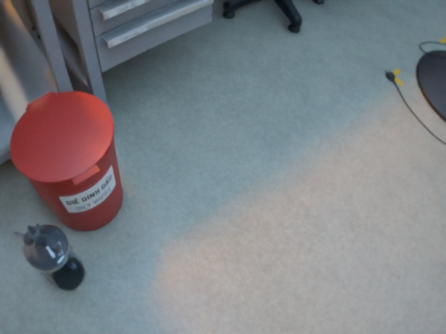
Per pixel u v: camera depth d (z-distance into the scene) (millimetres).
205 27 1757
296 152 1435
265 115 1512
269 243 1254
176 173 1363
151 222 1267
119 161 1374
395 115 1562
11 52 1361
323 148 1451
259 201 1327
